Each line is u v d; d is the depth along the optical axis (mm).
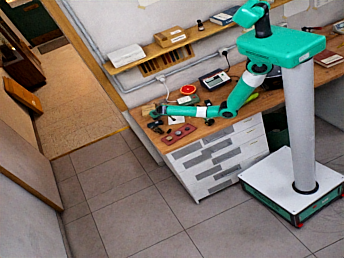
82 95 4488
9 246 1872
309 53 1242
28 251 2023
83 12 1856
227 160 2308
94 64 2086
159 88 2417
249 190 2407
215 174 2371
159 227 2530
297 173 1951
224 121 2043
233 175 2470
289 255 2103
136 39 2086
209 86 2306
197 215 2520
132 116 2377
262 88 2126
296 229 2222
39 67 5238
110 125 3759
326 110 2795
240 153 2309
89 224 2739
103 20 1928
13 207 2223
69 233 2723
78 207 2919
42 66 5680
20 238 2039
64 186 3180
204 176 2337
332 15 2559
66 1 1784
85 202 2943
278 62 1262
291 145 1761
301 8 2401
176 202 2669
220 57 2432
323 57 2235
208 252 2267
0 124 2907
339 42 2364
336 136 2743
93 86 4603
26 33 6346
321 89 2665
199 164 2219
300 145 1701
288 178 2221
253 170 2354
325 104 2751
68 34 1899
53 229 2580
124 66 1987
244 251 2203
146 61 2212
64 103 4453
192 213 2546
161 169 3001
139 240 2490
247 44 1348
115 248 2493
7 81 4280
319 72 2161
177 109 1918
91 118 3982
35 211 2498
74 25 1886
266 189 2201
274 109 3081
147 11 1990
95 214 2804
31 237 2174
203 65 2423
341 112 2627
